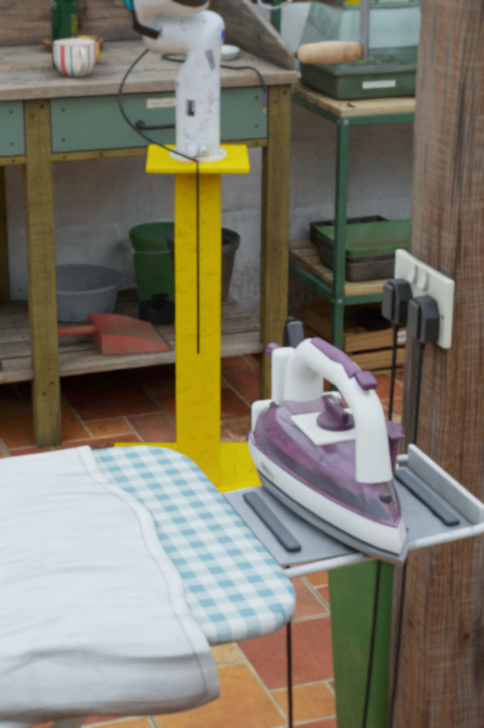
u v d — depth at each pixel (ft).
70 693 4.007
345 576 7.962
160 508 4.819
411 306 6.302
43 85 11.730
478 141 6.062
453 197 6.124
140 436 12.971
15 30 13.434
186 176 11.095
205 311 11.453
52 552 4.526
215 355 11.576
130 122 10.902
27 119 11.781
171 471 5.074
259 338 13.233
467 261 6.226
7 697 3.964
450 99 6.049
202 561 4.492
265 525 4.821
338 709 8.423
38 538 4.608
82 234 14.381
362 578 7.735
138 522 4.710
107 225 14.439
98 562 4.469
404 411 6.776
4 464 5.062
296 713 9.130
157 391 13.921
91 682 4.019
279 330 13.117
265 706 9.197
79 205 14.277
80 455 5.119
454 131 6.049
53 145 11.917
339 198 13.211
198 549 4.563
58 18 12.219
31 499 4.857
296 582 10.622
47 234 12.138
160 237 14.331
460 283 6.249
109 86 11.852
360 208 15.272
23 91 11.639
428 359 6.493
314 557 4.625
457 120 6.017
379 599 7.611
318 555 4.637
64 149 11.957
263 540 4.726
